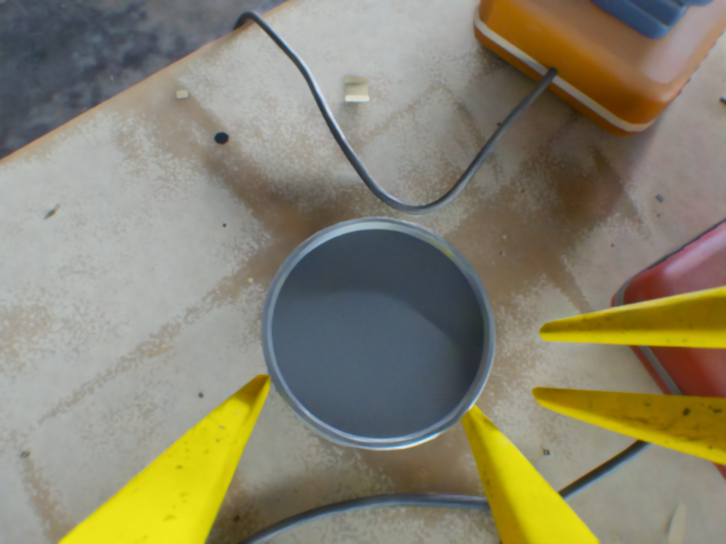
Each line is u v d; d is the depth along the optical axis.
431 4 0.301
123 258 0.232
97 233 0.235
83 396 0.210
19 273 0.225
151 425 0.209
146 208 0.241
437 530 0.205
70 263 0.229
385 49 0.286
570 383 0.230
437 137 0.269
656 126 0.285
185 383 0.216
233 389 0.216
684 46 0.248
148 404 0.211
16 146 1.281
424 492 0.209
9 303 0.220
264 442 0.210
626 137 0.280
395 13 0.296
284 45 0.265
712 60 0.306
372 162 0.260
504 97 0.282
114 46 1.411
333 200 0.251
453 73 0.284
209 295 0.230
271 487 0.205
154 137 0.254
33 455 0.201
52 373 0.212
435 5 0.301
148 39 1.429
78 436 0.205
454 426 0.219
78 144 0.249
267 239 0.241
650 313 0.149
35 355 0.214
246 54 0.276
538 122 0.278
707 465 0.223
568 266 0.250
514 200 0.260
